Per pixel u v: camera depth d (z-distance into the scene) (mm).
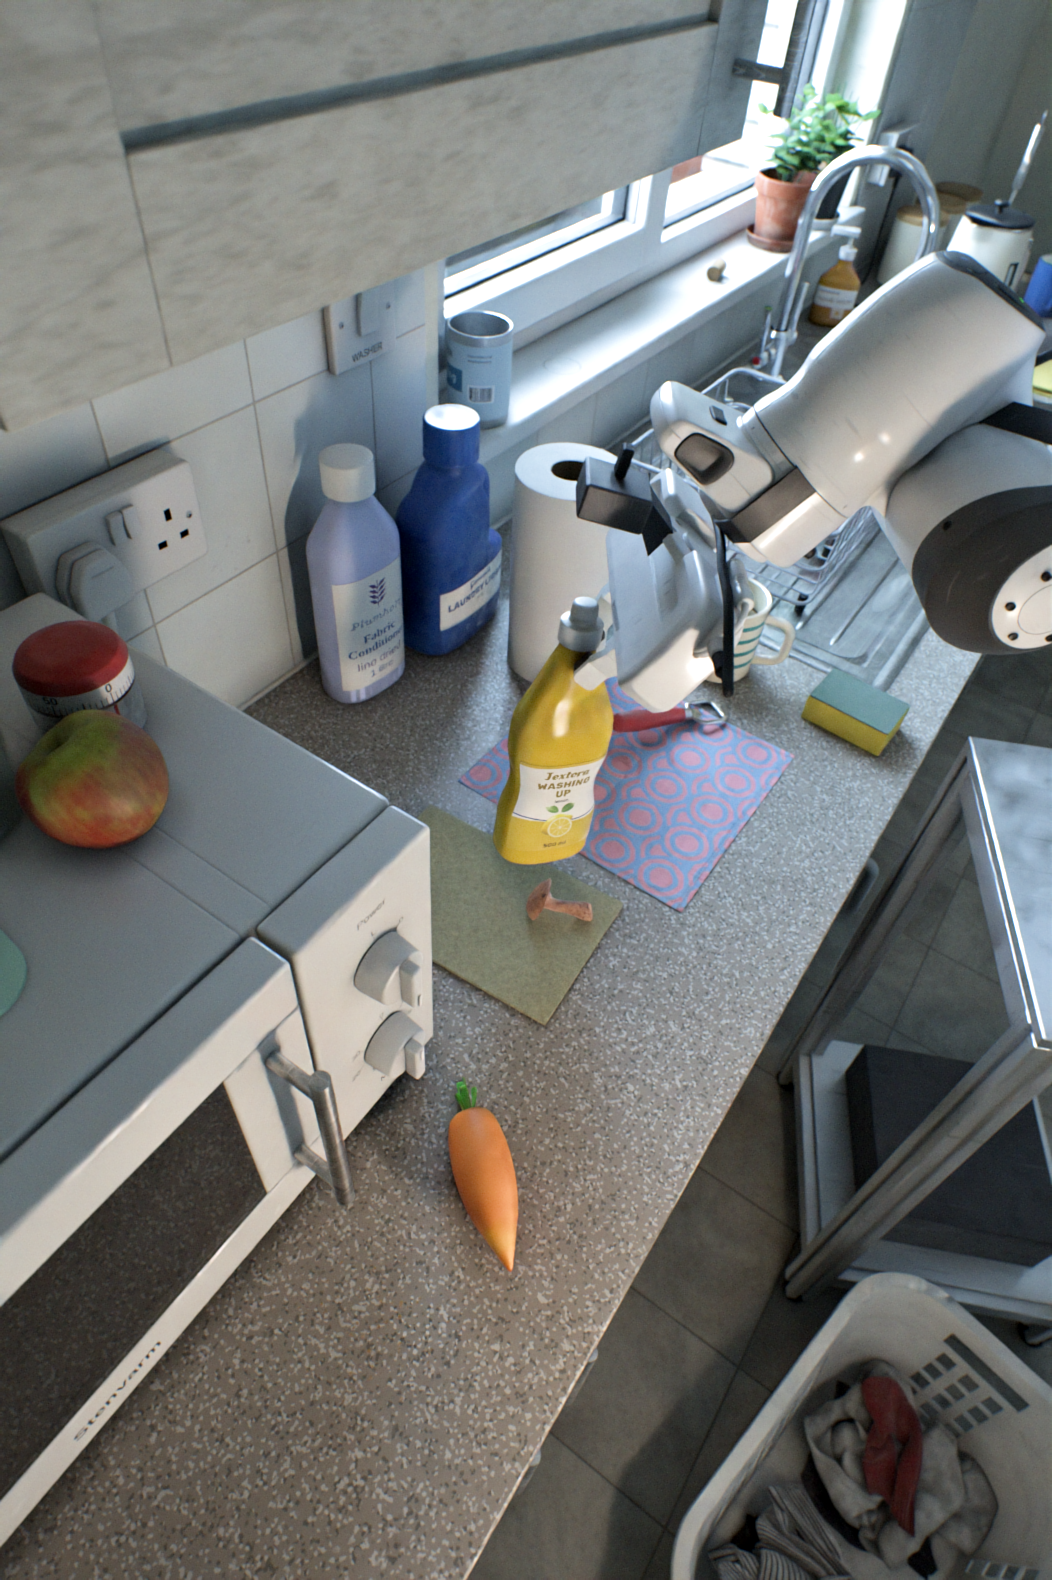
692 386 1571
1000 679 2532
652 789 933
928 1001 1828
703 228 1561
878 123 1752
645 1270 1462
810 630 1140
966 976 1874
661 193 1353
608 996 772
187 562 775
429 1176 664
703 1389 1358
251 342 771
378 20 369
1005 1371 1181
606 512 557
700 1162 1583
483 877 841
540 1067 725
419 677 1027
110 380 335
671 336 1373
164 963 463
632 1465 1291
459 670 1040
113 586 690
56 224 295
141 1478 538
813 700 1000
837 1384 1347
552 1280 623
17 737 560
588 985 778
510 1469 552
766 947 815
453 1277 620
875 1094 1421
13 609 641
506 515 1256
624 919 826
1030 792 1023
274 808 536
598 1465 1288
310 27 346
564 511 870
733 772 958
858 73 1701
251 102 340
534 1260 631
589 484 546
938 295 470
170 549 753
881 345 484
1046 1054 832
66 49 275
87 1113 412
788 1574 1125
